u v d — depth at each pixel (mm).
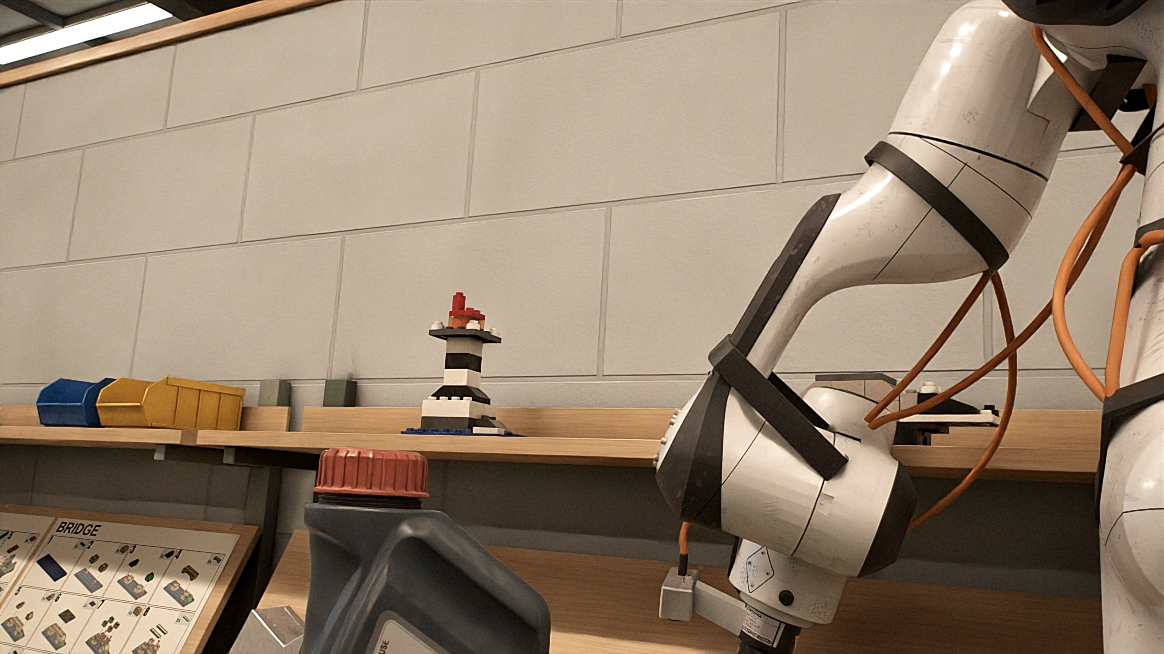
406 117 1486
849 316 1102
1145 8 544
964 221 646
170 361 1647
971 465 813
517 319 1320
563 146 1335
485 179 1390
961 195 646
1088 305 987
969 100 643
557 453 1006
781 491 690
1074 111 650
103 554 1521
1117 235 985
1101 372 970
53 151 1927
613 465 1163
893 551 695
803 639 985
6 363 1875
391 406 1399
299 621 989
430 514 585
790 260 695
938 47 672
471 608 580
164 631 1361
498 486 1287
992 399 1014
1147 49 554
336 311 1484
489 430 1107
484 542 1282
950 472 887
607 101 1313
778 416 696
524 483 1269
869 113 1134
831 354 1104
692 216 1221
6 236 1954
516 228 1349
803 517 689
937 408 890
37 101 1987
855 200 682
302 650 575
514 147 1376
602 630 1084
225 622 1479
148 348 1680
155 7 4166
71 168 1887
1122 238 983
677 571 859
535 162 1353
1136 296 512
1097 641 875
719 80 1237
